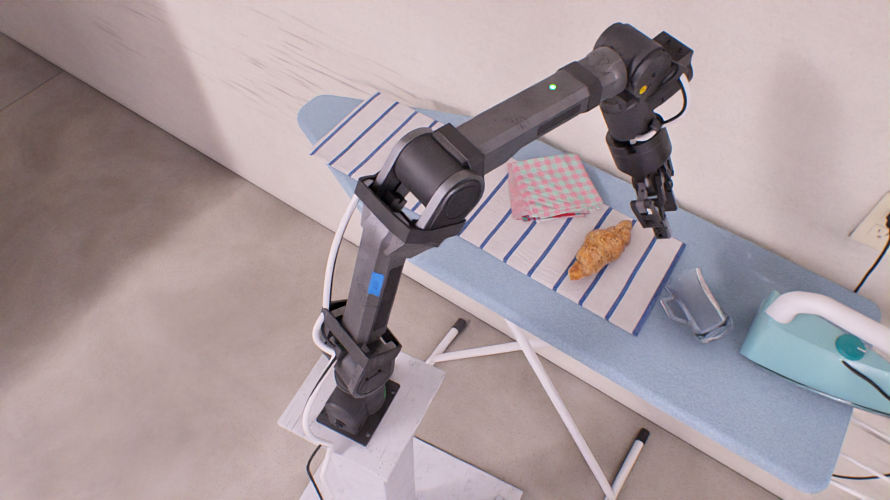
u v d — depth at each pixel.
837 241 1.088
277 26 1.609
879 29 0.832
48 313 2.016
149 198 2.302
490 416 1.852
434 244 0.650
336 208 2.100
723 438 0.927
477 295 1.063
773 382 0.976
